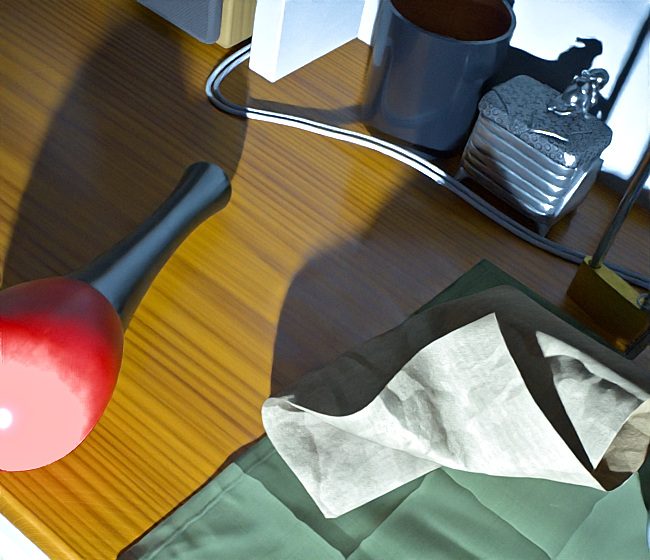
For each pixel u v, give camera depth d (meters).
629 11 0.536
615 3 0.539
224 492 0.414
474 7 0.582
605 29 0.551
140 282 0.439
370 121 0.590
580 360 0.439
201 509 0.407
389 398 0.413
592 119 0.541
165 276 0.491
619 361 0.440
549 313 0.479
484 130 0.548
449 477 0.440
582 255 0.554
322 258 0.520
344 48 0.656
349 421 0.409
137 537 0.395
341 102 0.615
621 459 0.442
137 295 0.436
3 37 0.597
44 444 0.368
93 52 0.604
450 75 0.542
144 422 0.432
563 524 0.434
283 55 0.606
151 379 0.448
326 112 0.605
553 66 0.585
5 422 0.356
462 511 0.429
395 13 0.534
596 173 0.546
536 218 0.555
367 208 0.553
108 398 0.396
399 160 0.587
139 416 0.433
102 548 0.389
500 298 0.484
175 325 0.471
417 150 0.584
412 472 0.435
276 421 0.438
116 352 0.399
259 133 0.580
